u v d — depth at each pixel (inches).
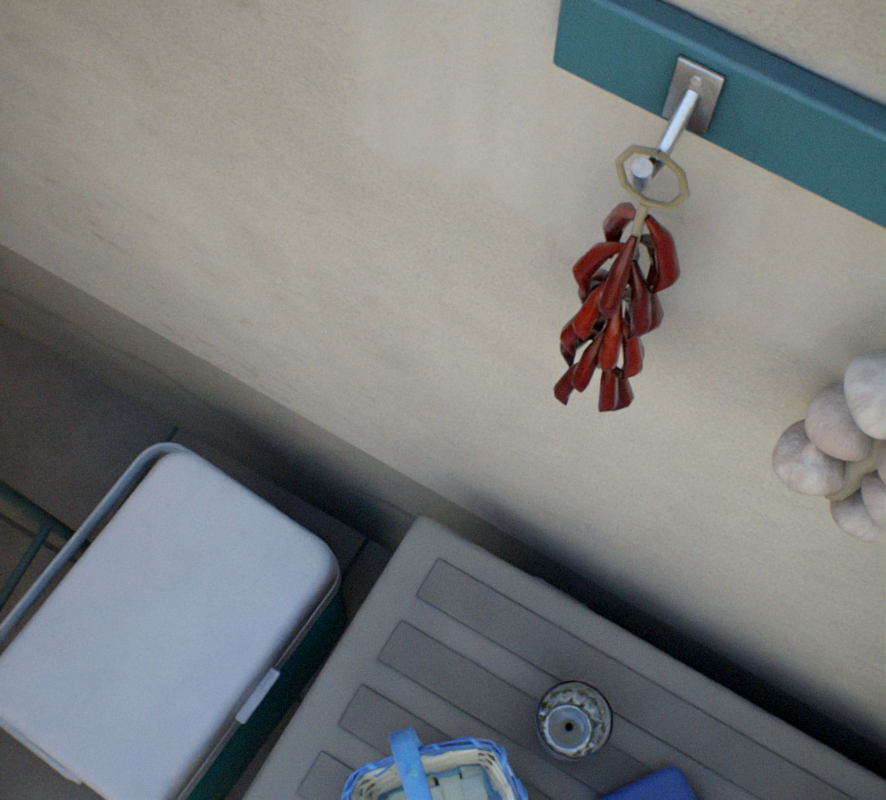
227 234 43.39
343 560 72.85
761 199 25.42
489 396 43.07
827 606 42.78
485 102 27.80
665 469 40.17
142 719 56.66
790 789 48.13
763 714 49.23
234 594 58.61
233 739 60.83
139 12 33.00
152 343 61.78
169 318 56.32
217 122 36.14
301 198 37.48
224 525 59.72
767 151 22.96
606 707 46.19
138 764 56.00
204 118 36.39
